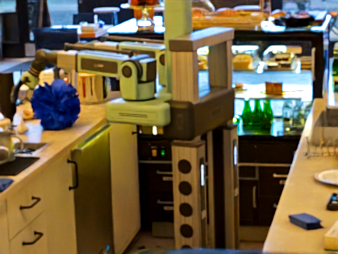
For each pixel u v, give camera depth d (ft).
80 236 13.908
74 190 13.588
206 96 12.670
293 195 10.262
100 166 14.862
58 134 13.666
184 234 12.742
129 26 18.005
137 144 17.169
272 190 16.850
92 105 15.783
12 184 11.081
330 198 9.862
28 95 13.567
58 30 29.817
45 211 12.401
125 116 12.433
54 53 13.282
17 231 11.430
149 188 17.378
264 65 17.242
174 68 12.282
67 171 13.261
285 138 16.717
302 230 9.100
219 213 13.731
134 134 16.940
